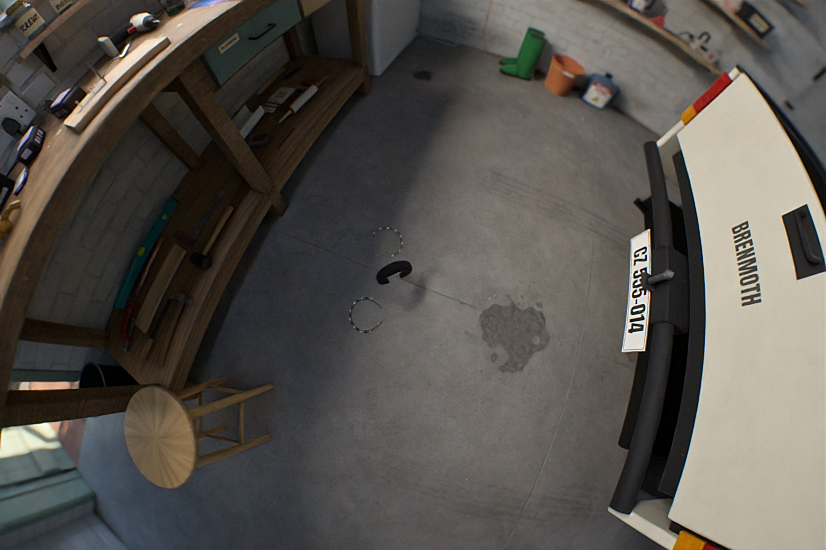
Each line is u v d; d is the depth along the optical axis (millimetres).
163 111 797
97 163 328
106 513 705
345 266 1160
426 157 1341
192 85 492
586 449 921
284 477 891
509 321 1100
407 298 1122
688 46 797
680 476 389
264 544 781
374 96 1493
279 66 1308
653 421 527
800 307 211
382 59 1421
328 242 1192
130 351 807
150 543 696
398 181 1292
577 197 1298
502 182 1305
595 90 1431
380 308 1109
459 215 1240
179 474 450
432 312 1107
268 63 1216
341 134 1388
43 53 231
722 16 524
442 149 1361
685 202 690
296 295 1119
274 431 949
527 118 1472
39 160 288
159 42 352
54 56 286
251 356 1038
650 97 1343
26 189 263
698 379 474
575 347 1064
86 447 815
